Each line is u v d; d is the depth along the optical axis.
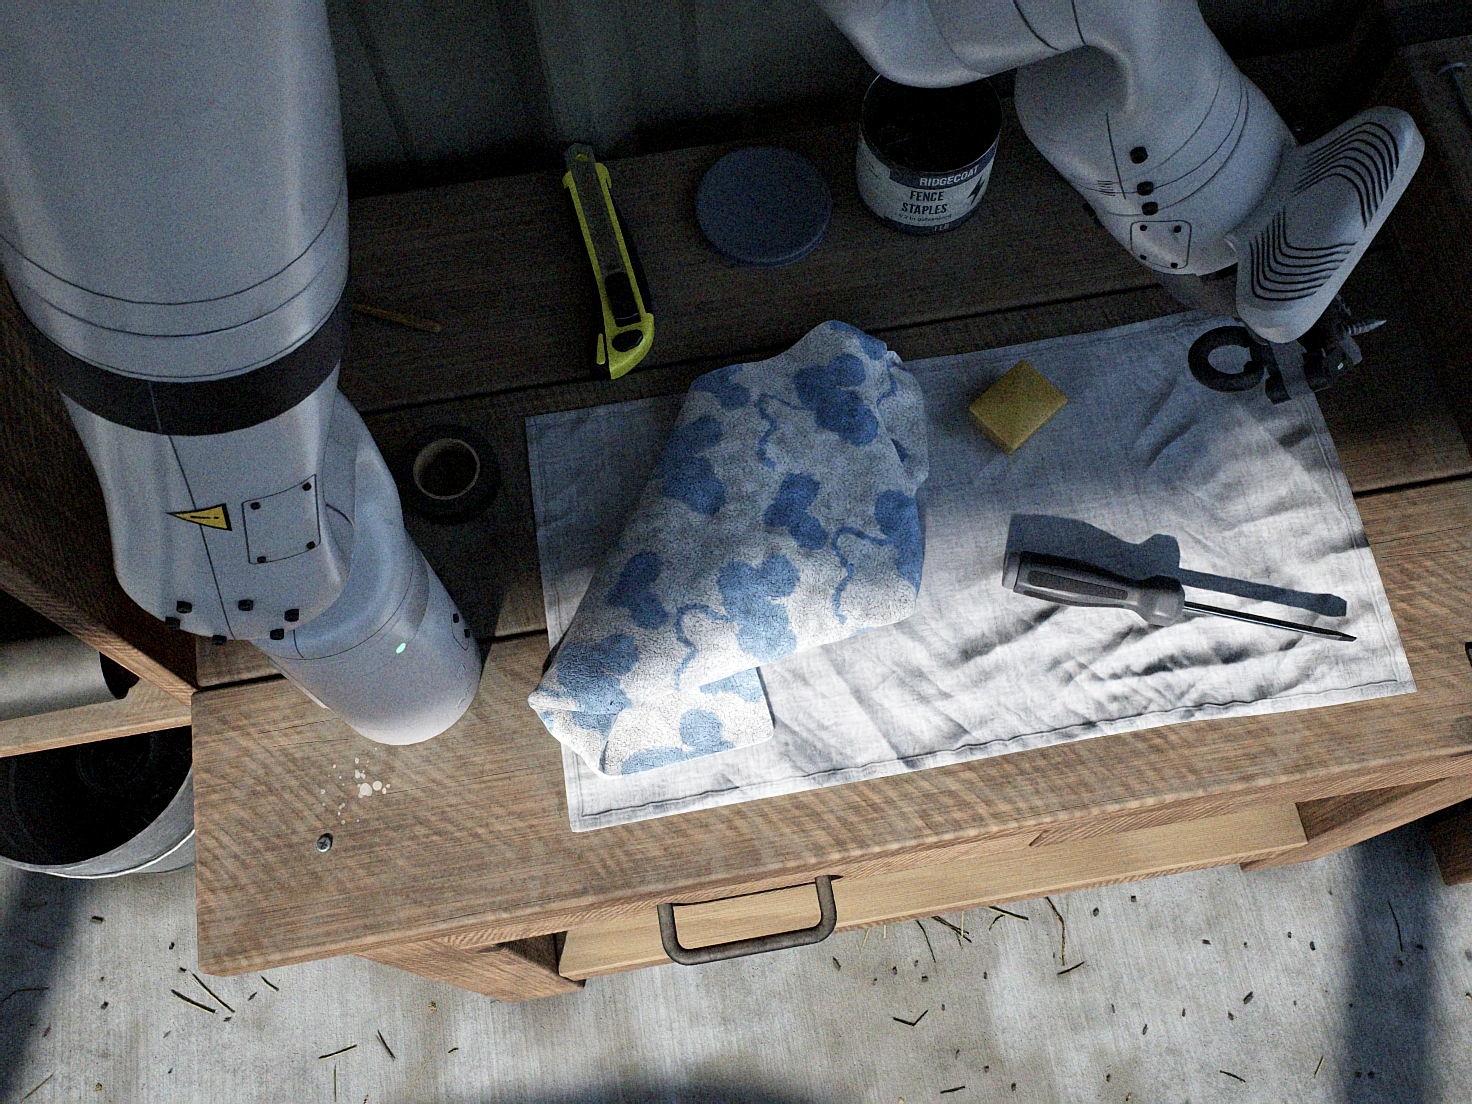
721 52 0.955
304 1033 1.590
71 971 1.620
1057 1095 1.550
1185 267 0.565
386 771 0.832
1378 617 0.852
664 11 0.917
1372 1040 1.564
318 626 0.654
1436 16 0.895
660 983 1.600
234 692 0.852
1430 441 0.893
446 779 0.830
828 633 0.835
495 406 0.917
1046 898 1.622
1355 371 0.912
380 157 1.004
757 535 0.839
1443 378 0.901
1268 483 0.885
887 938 1.612
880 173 0.910
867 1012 1.584
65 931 1.636
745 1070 1.565
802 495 0.850
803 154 0.982
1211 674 0.842
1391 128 0.514
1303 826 1.432
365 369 0.929
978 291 0.940
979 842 0.862
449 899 0.805
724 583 0.830
